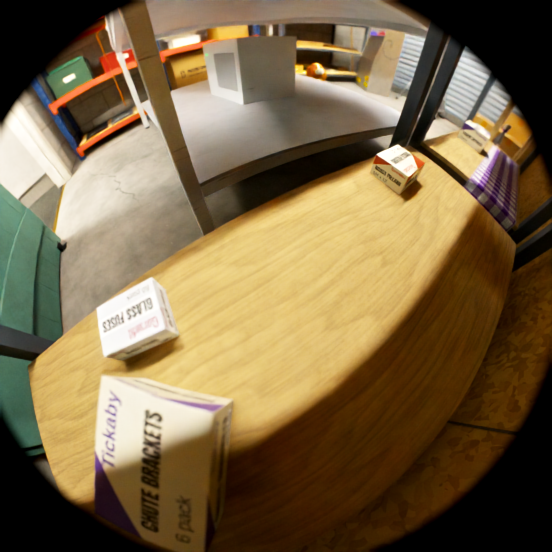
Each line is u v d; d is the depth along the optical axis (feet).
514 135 2.477
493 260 0.866
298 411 0.633
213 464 0.383
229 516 0.415
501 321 0.889
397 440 0.526
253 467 0.529
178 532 0.238
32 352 0.657
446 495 0.321
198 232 2.203
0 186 1.095
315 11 1.645
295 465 0.528
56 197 3.114
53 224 2.630
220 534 0.367
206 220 1.836
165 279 0.896
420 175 1.241
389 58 3.935
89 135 3.695
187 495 0.305
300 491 0.469
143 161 3.126
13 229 1.274
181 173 1.303
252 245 0.958
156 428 0.397
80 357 0.711
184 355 0.740
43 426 0.501
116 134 4.322
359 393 0.644
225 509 0.432
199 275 0.899
